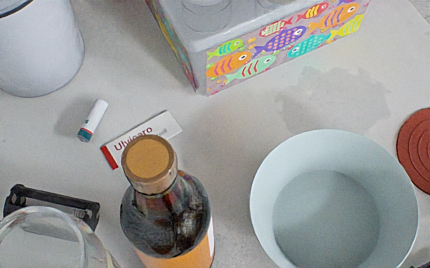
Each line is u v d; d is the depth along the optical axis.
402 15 0.682
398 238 0.528
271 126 0.622
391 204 0.554
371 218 0.571
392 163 0.545
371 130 0.617
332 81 0.644
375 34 0.671
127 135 0.618
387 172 0.552
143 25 0.683
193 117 0.628
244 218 0.578
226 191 0.590
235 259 0.560
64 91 0.645
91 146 0.615
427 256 0.557
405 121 0.620
